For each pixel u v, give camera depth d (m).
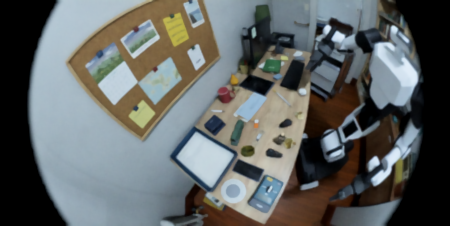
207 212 0.942
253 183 0.490
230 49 0.917
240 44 1.022
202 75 0.749
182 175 0.843
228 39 0.852
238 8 0.815
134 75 0.384
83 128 0.225
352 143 0.687
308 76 0.849
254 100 0.810
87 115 0.240
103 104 0.293
